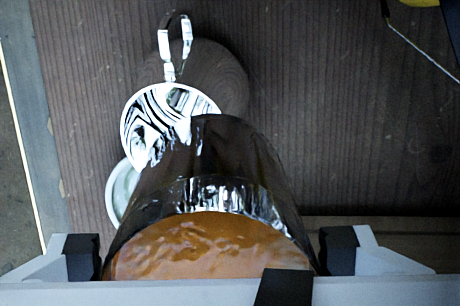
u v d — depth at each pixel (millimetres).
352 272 235
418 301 186
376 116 505
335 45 486
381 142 515
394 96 494
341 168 534
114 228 620
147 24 512
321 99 509
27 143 1569
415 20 464
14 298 201
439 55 472
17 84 1494
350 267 234
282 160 543
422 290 190
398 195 534
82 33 528
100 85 548
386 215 546
